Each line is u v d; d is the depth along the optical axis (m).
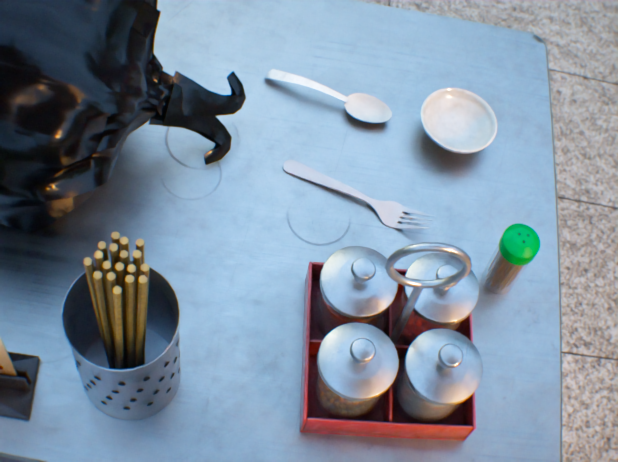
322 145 0.973
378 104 1.001
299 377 0.841
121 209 0.907
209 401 0.819
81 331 0.784
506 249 0.842
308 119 0.988
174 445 0.794
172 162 0.941
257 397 0.827
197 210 0.917
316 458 0.804
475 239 0.937
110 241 0.888
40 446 0.777
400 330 0.794
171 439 0.797
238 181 0.939
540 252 0.939
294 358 0.850
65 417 0.794
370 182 0.957
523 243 0.839
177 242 0.896
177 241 0.897
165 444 0.794
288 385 0.836
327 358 0.762
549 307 0.907
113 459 0.780
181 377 0.827
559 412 0.851
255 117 0.982
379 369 0.760
